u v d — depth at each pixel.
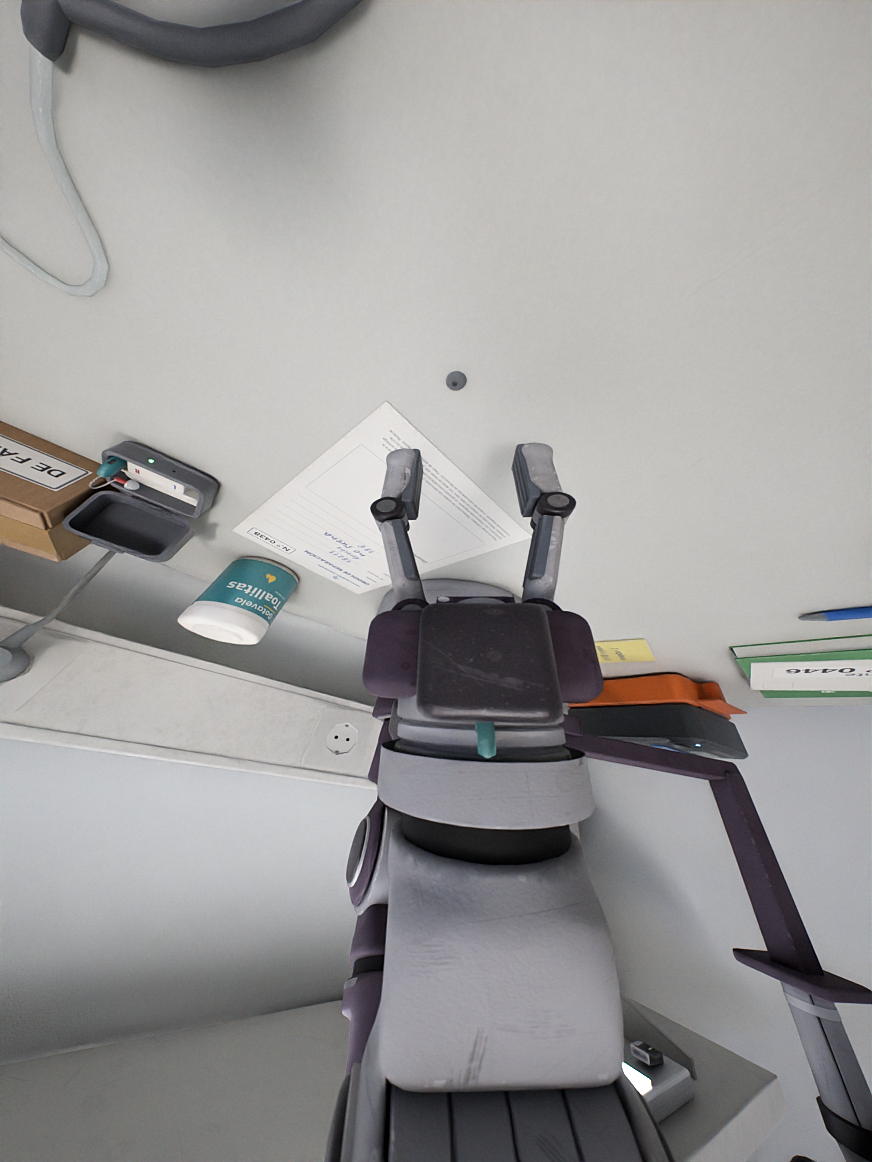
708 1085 0.280
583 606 0.325
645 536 0.230
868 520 0.192
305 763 0.341
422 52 0.088
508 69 0.089
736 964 0.399
